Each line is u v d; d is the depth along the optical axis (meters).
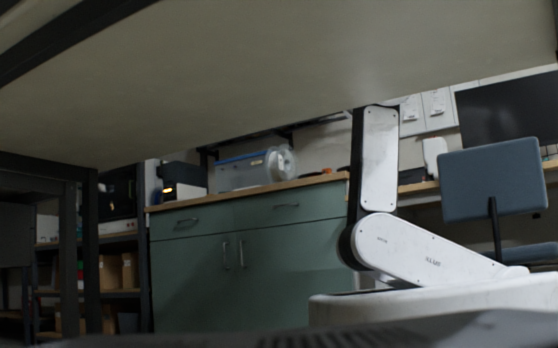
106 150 1.210
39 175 1.241
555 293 1.039
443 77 0.887
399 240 1.183
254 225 2.370
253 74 0.833
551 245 1.564
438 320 0.329
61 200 1.407
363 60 0.803
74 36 0.569
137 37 0.672
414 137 2.629
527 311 0.304
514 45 0.756
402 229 1.190
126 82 0.820
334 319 1.073
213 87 0.876
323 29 0.692
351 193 1.306
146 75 0.800
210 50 0.733
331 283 2.125
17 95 0.819
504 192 1.648
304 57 0.780
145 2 0.516
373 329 0.319
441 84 0.922
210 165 3.326
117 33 0.654
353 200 1.278
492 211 1.641
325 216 2.185
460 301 1.006
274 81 0.869
